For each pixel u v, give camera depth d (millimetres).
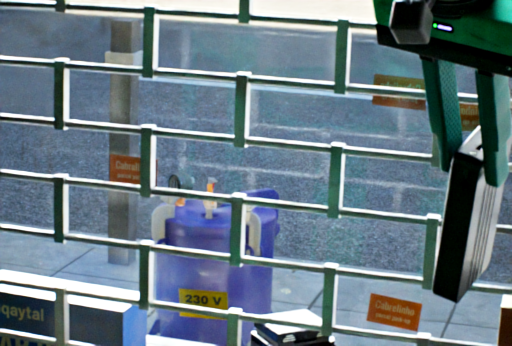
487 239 1080
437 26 906
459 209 1012
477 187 993
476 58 903
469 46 901
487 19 875
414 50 938
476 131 1018
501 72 896
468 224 1014
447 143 996
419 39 835
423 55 936
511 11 877
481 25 879
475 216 1018
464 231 1020
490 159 975
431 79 961
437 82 960
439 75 954
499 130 954
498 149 964
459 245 1030
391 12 836
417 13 825
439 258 1050
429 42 923
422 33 828
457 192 1005
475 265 1076
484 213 1041
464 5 877
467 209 1007
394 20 830
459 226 1020
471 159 985
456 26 895
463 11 880
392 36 944
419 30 824
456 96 987
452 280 1053
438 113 980
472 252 1050
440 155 1010
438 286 1066
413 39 837
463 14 882
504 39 873
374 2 932
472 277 1082
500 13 878
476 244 1053
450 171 1000
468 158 986
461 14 882
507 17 872
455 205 1012
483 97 938
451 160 1010
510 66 886
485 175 991
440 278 1060
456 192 1005
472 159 985
